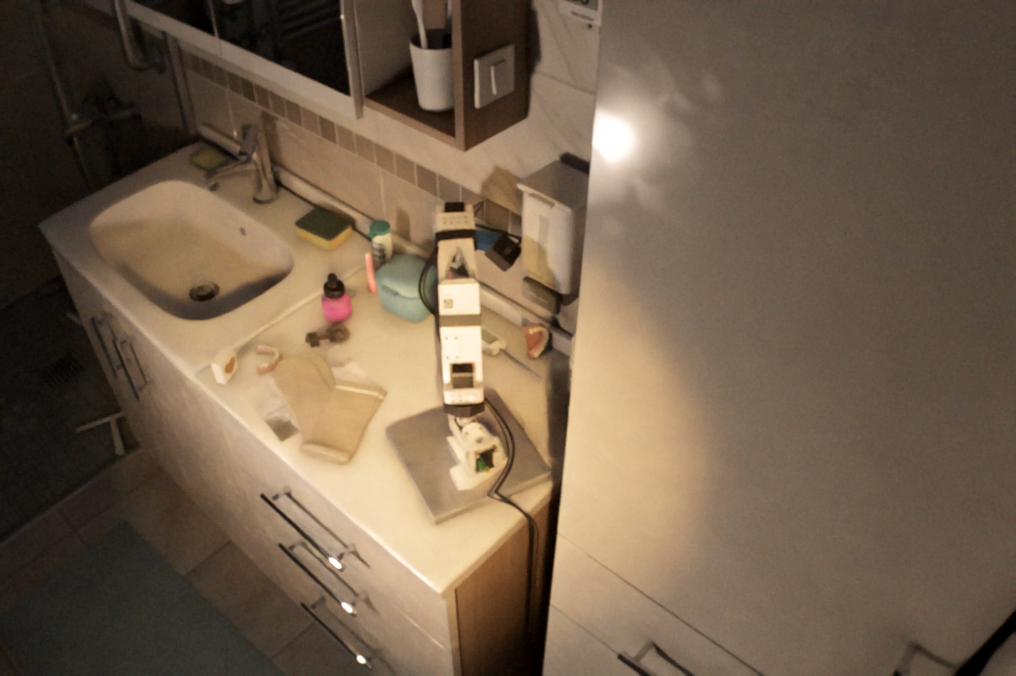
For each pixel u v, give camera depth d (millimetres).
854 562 666
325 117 1532
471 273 1151
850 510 639
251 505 1592
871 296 528
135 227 1769
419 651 1336
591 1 962
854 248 519
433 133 1127
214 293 1703
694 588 853
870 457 598
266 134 1720
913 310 510
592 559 970
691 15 513
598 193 655
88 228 1653
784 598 757
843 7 440
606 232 672
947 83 420
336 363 1362
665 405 734
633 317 703
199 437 1599
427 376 1342
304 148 1641
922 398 538
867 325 542
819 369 591
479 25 1005
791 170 523
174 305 1677
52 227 1655
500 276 1416
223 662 1823
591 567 981
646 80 565
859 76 456
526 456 1202
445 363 1131
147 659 1818
